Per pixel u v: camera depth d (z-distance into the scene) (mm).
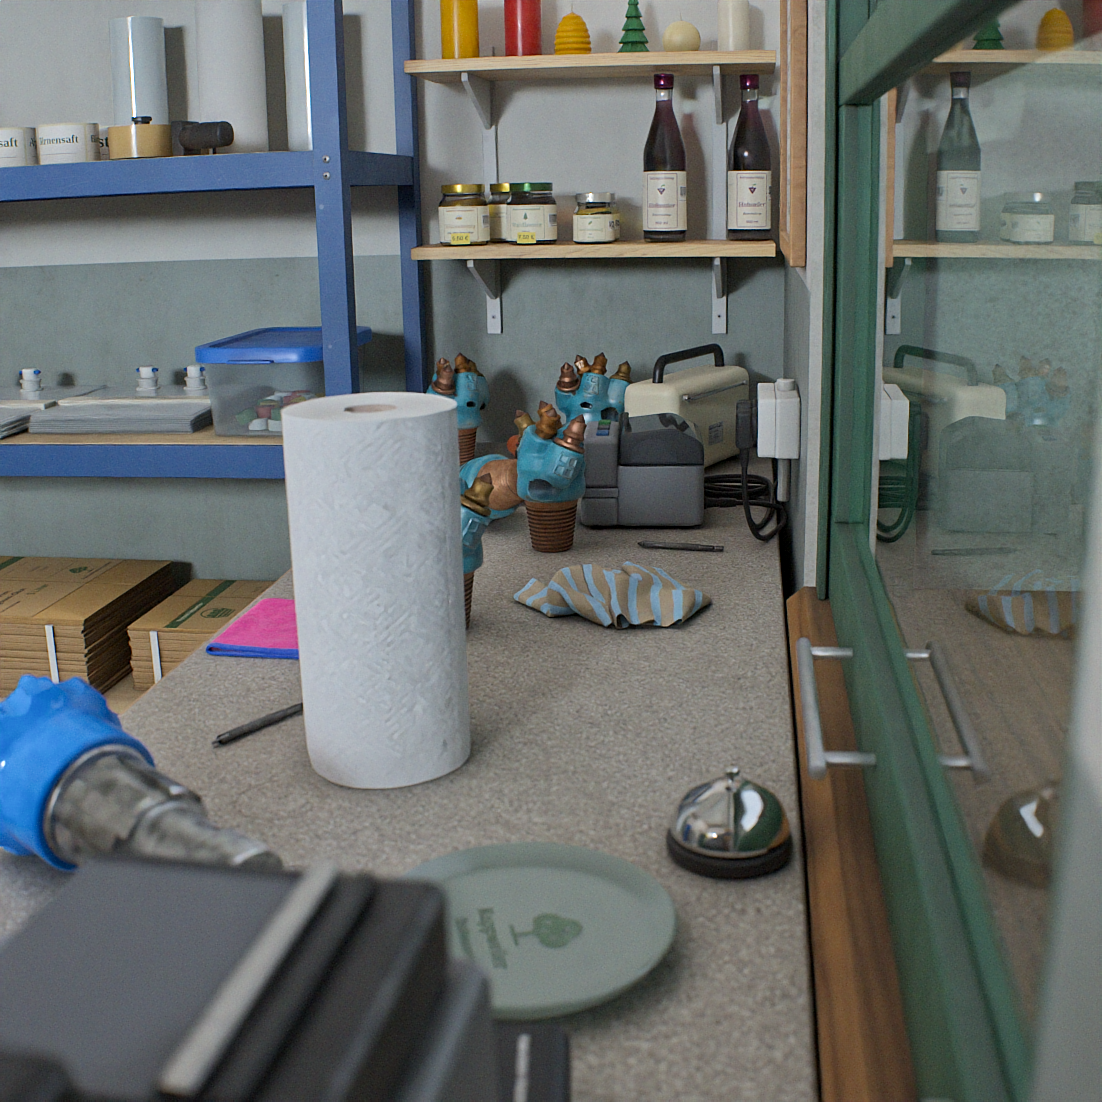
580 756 1022
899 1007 655
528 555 1588
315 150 1774
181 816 780
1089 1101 218
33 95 2289
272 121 2241
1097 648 230
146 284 2346
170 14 2220
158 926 375
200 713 1118
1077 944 234
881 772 789
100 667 2122
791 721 1081
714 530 1685
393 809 938
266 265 2306
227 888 397
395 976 357
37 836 796
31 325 2397
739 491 1809
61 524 2487
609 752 1028
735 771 851
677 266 2205
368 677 949
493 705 1128
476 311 2273
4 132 1911
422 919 385
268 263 2304
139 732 1079
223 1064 313
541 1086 563
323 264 1812
